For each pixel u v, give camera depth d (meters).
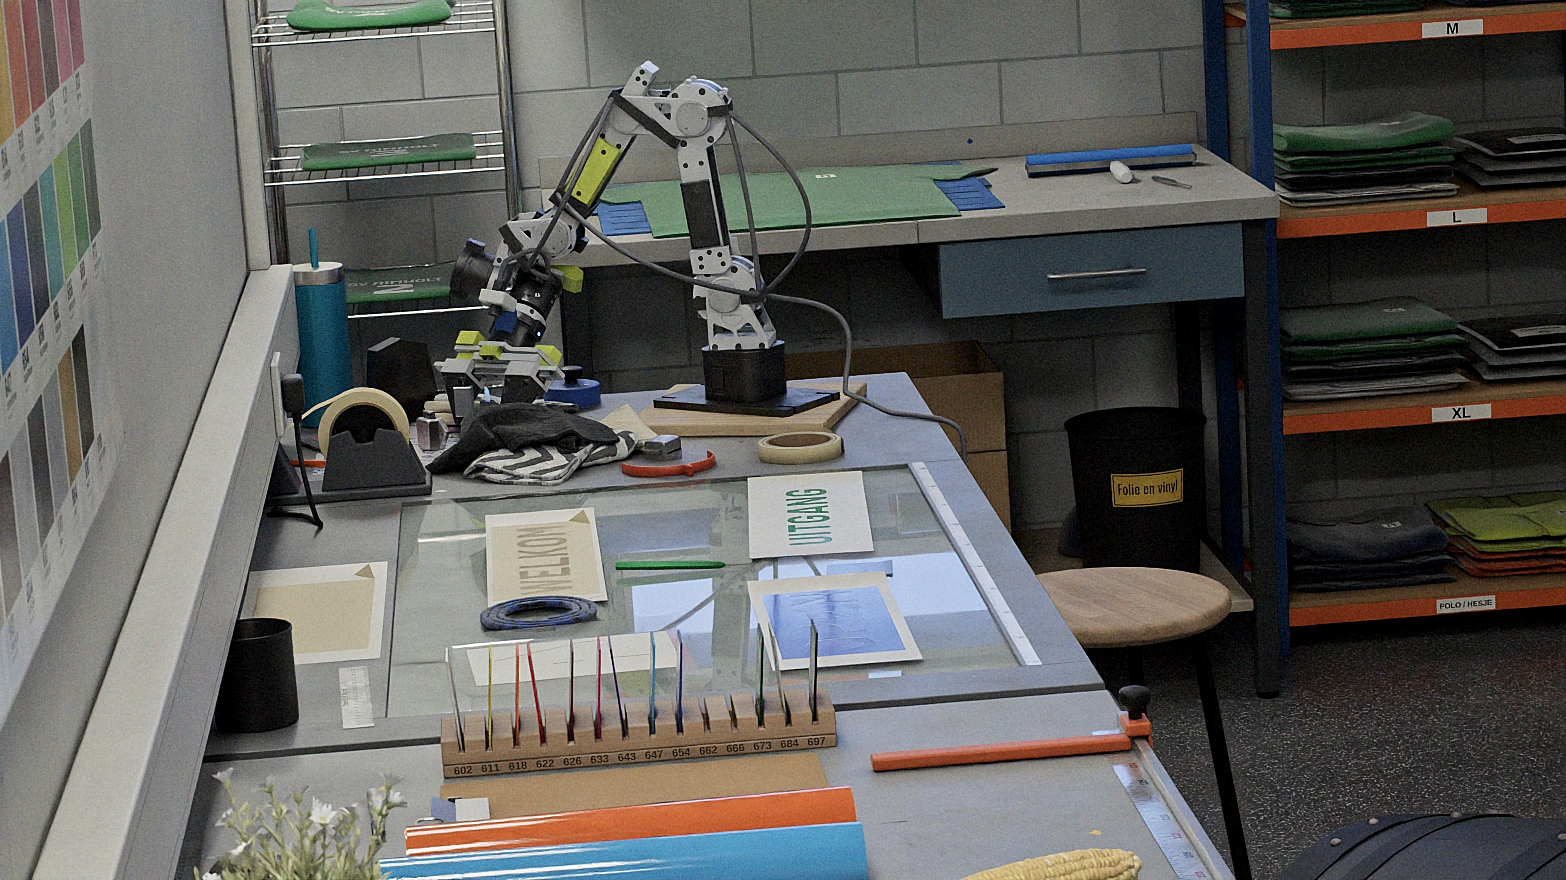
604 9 6.990
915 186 6.699
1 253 2.413
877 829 3.074
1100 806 3.099
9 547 2.347
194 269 3.992
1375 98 7.151
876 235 6.359
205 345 4.059
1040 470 7.239
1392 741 6.319
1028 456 7.232
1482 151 6.984
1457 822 3.790
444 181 7.028
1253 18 6.644
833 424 4.695
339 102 6.982
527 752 3.291
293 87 6.969
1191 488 6.629
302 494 4.431
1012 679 3.497
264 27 6.732
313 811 2.189
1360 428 6.811
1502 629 6.977
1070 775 3.189
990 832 3.049
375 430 4.459
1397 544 6.937
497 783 3.256
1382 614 6.885
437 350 7.091
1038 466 7.237
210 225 4.253
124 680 2.824
